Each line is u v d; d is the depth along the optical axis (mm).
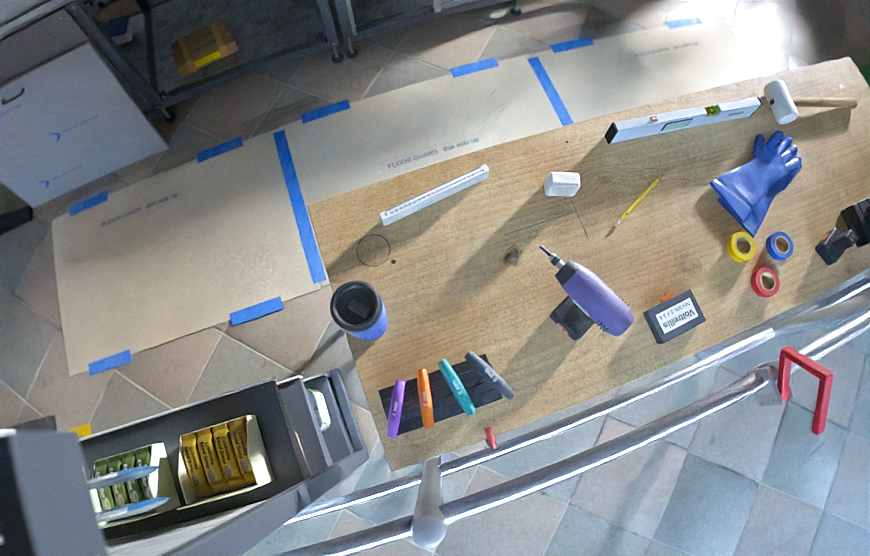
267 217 1801
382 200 995
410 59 1971
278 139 1882
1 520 239
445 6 1875
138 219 1811
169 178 1852
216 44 1773
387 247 970
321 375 1526
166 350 1685
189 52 1765
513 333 926
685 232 972
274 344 1689
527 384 903
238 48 1827
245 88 1953
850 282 1714
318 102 1925
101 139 1699
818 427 619
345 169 1844
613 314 733
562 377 905
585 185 999
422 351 920
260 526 583
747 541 1486
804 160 1016
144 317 1713
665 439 1589
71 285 1748
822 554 1455
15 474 247
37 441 276
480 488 1564
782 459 1555
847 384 1613
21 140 1531
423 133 1877
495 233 975
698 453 1573
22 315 1722
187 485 857
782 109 998
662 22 2030
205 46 1772
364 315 765
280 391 1198
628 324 733
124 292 1738
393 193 998
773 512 1508
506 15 2030
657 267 954
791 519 1497
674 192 994
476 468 1582
